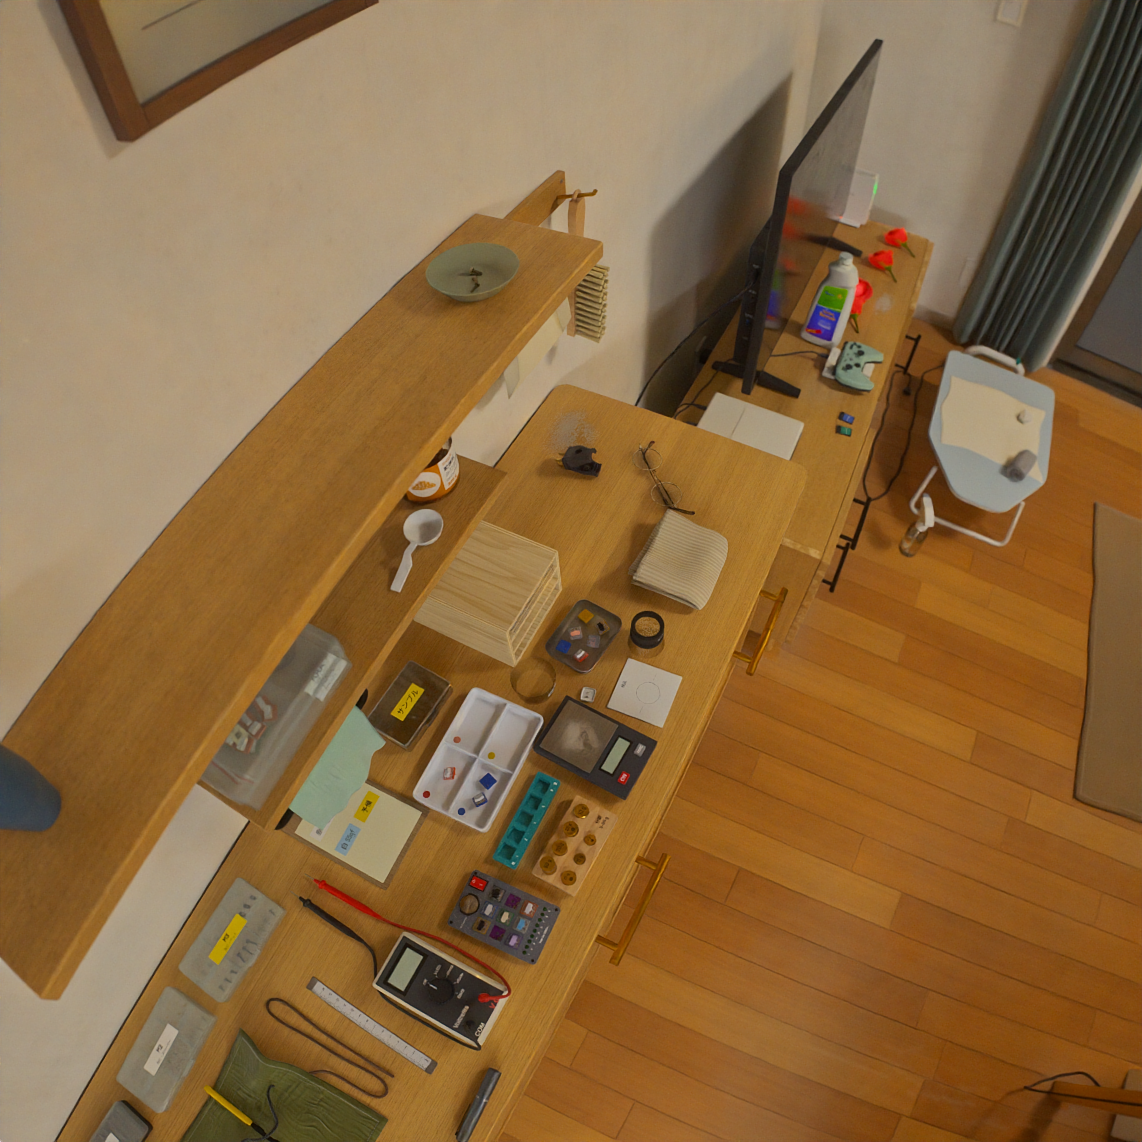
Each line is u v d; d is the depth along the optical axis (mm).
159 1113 622
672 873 1510
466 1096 646
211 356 511
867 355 1596
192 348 490
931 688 1703
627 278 1237
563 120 816
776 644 1780
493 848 781
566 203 921
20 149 304
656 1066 1305
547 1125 1250
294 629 493
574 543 982
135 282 419
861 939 1415
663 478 1035
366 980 707
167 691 461
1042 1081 1216
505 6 614
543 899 751
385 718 838
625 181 1056
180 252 441
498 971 712
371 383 603
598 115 887
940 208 2046
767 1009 1354
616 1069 1305
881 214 2169
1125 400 2216
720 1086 1279
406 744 821
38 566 434
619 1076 1298
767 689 1721
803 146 1103
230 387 543
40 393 388
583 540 984
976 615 1801
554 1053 1325
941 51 1645
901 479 2036
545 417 1102
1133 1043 1232
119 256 399
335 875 766
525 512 1011
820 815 1560
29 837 406
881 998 1348
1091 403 2205
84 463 441
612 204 1051
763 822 1559
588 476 1040
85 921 380
